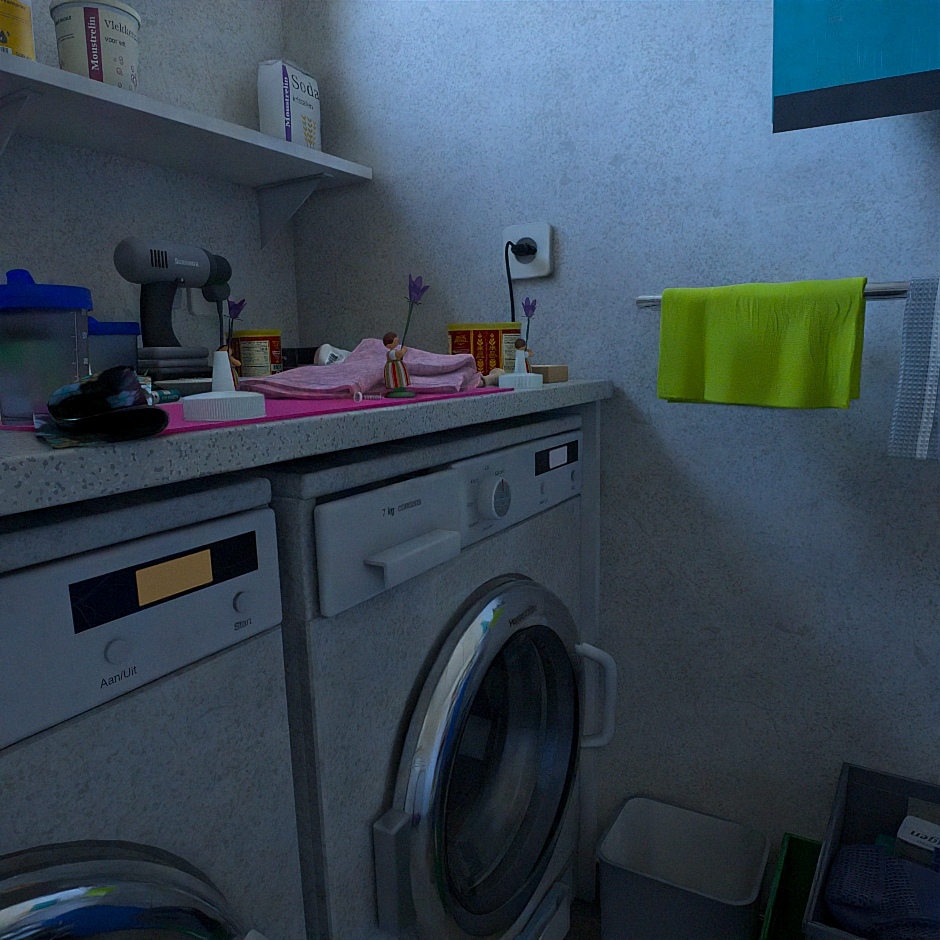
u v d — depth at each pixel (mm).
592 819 1184
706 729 1082
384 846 668
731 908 904
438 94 1150
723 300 846
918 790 920
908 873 797
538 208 1093
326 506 579
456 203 1164
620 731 1157
